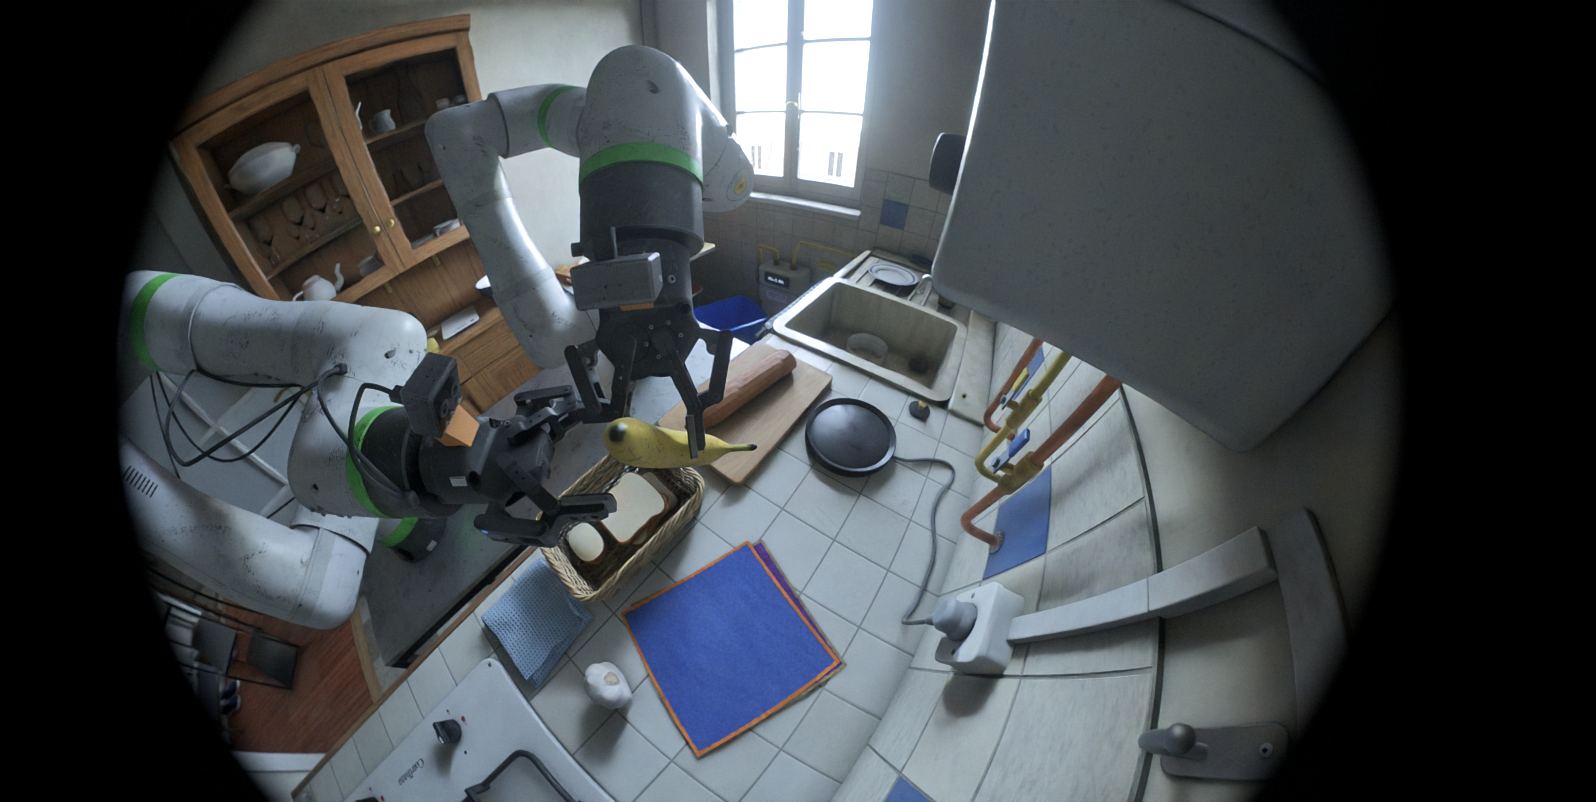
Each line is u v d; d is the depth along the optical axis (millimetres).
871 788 170
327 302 156
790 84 1104
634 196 176
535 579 376
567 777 190
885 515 486
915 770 152
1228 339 52
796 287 1578
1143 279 72
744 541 461
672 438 242
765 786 215
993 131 81
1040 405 369
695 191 209
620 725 260
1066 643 126
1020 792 67
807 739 259
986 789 86
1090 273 87
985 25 526
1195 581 59
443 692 227
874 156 1085
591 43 910
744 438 578
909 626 357
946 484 514
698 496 435
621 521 431
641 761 228
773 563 433
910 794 130
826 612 382
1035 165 79
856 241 1385
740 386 609
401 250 649
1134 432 162
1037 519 254
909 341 1023
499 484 183
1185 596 60
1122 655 80
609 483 493
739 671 322
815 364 754
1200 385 68
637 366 228
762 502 509
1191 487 93
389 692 189
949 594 353
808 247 1560
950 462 553
